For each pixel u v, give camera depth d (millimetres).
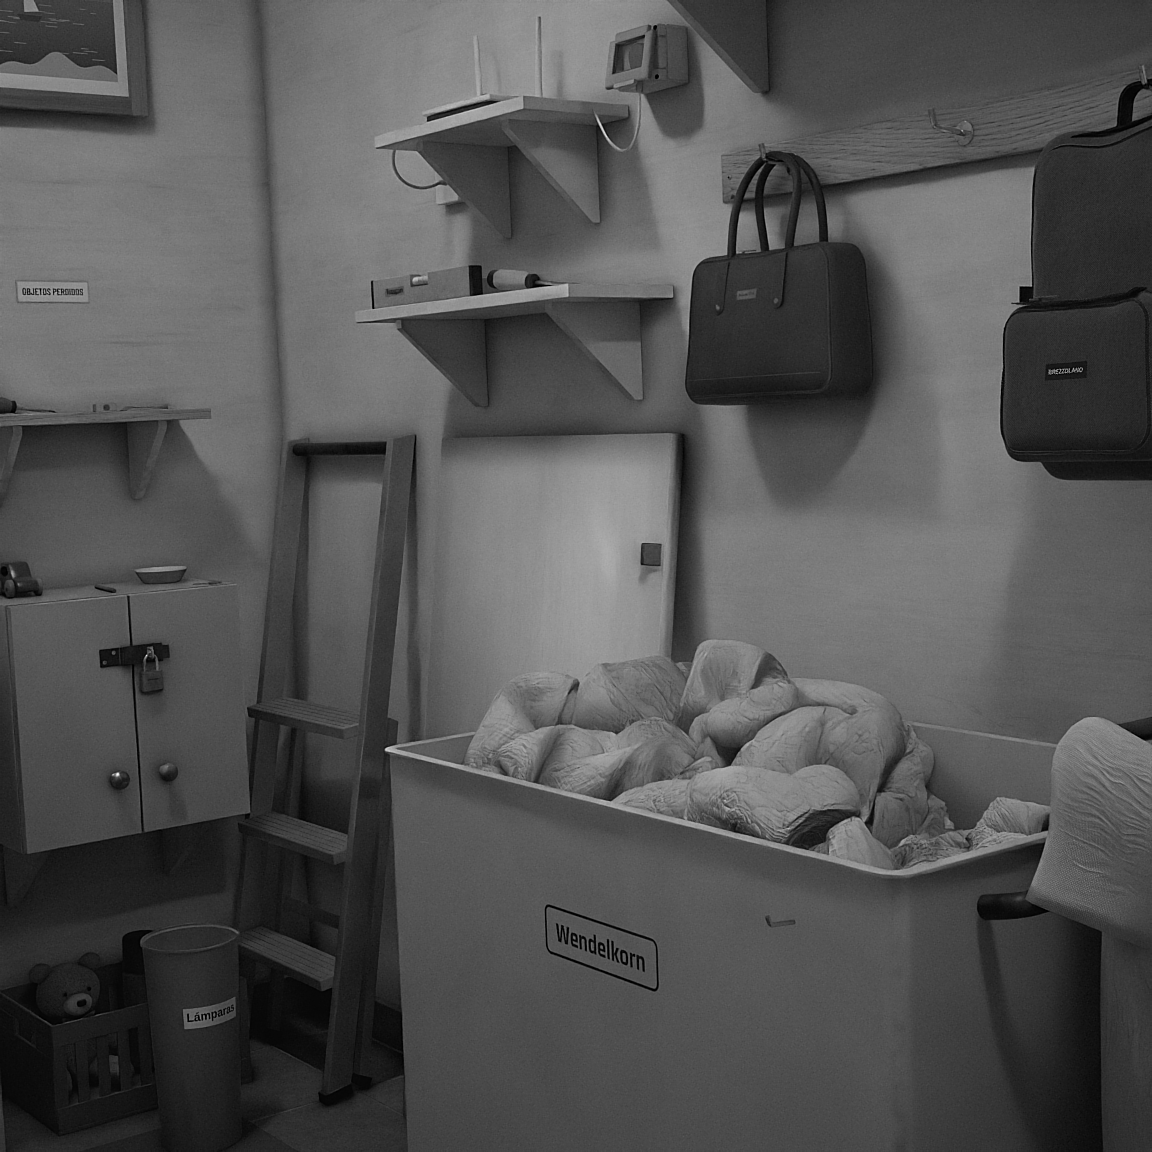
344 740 3647
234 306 3663
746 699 2192
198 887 3674
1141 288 1857
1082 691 2202
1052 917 1740
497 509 3062
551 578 2935
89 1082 3440
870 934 1633
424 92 3220
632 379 2797
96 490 3504
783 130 2522
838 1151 1690
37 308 3417
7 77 3335
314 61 3511
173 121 3565
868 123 2396
